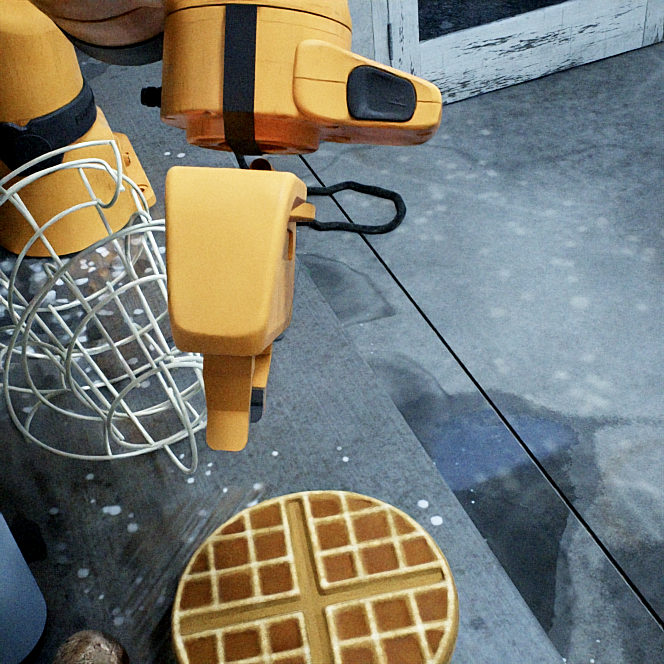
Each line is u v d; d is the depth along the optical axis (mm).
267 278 380
